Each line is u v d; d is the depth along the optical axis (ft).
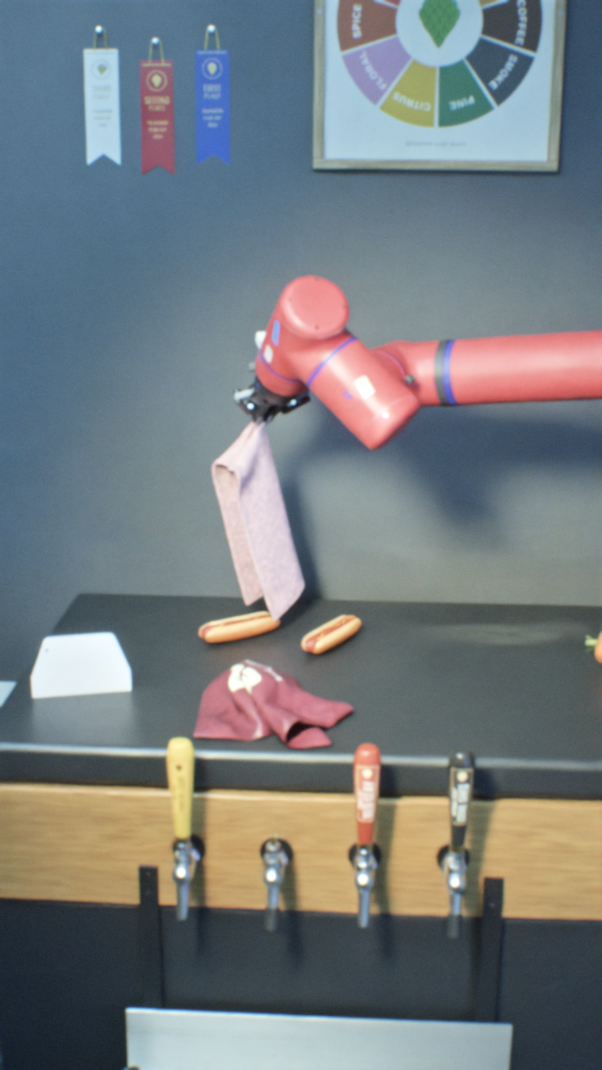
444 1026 5.871
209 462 7.757
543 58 6.957
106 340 7.578
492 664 6.607
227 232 7.354
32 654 8.195
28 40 7.108
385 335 7.472
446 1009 5.916
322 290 5.667
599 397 5.770
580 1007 5.871
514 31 6.926
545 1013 5.892
